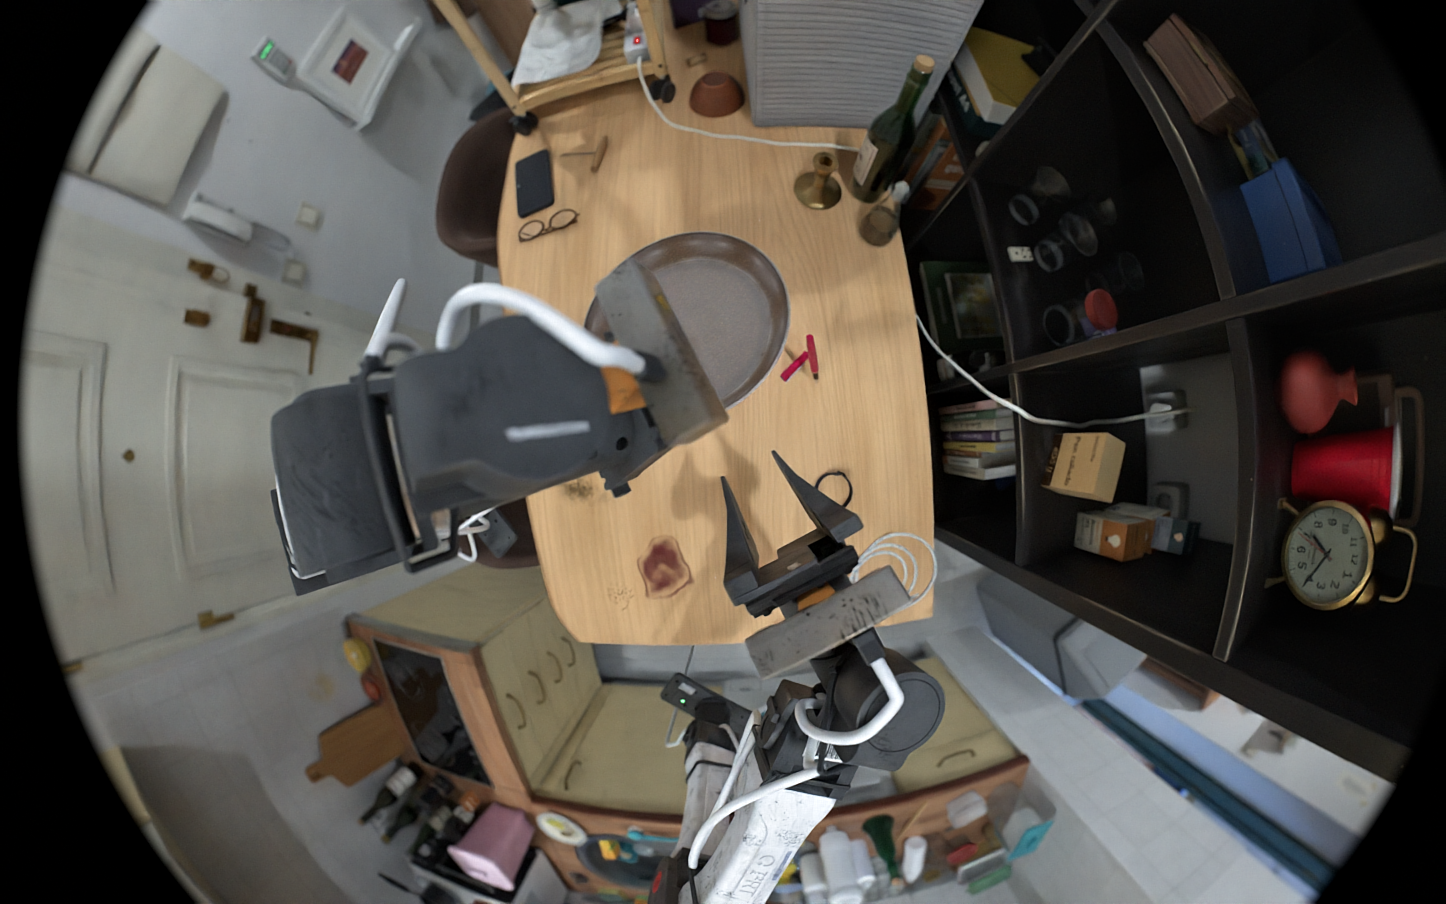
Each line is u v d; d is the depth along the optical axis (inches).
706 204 24.13
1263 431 5.99
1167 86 6.49
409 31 26.75
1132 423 20.25
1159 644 8.98
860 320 23.90
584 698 49.98
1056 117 13.59
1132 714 46.72
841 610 7.16
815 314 23.89
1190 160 6.33
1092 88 10.70
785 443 23.59
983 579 64.18
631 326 6.43
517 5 44.66
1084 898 11.27
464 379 3.60
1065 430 20.18
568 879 27.06
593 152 23.83
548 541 23.25
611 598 23.15
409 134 38.20
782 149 24.35
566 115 24.45
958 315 31.95
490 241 26.09
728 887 6.34
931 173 28.30
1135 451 20.18
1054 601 16.34
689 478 23.47
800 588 8.73
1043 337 20.38
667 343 6.26
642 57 20.81
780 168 24.28
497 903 16.72
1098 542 17.71
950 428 31.67
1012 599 53.30
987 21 16.69
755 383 12.59
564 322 4.45
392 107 32.63
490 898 16.85
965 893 23.46
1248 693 4.28
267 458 20.78
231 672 10.74
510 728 31.02
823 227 24.12
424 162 43.54
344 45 18.46
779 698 9.73
